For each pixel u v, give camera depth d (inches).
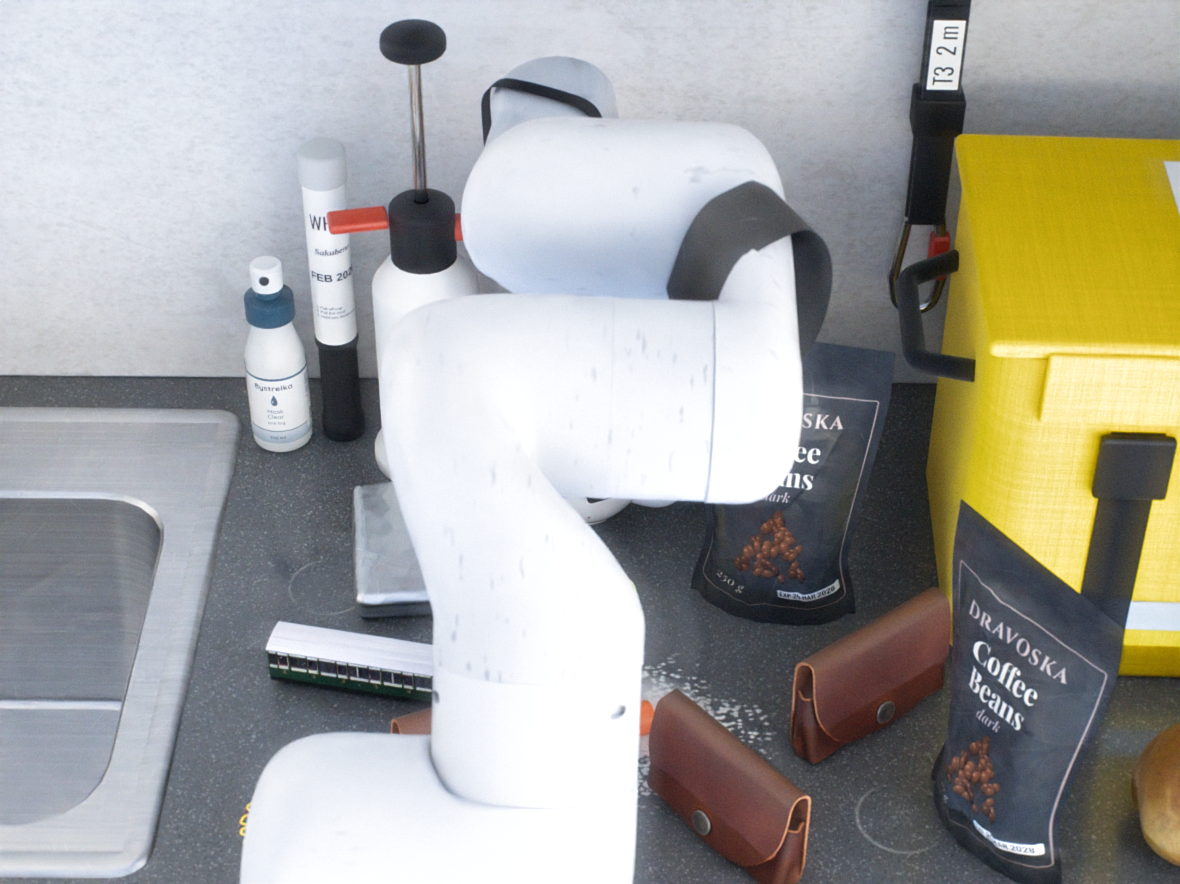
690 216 38.14
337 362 60.98
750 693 55.09
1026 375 49.98
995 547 47.38
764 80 58.77
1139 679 55.63
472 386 34.46
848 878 50.50
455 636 34.13
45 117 59.45
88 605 62.88
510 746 33.86
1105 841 51.45
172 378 64.93
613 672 34.16
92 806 51.82
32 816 61.55
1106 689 46.13
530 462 34.45
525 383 35.11
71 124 59.59
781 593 56.08
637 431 35.28
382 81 58.78
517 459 34.08
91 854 50.63
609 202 38.10
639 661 34.86
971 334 53.21
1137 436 50.59
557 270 38.58
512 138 38.76
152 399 64.14
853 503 54.99
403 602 56.54
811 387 53.14
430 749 35.62
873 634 52.60
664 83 58.82
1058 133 59.79
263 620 56.94
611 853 34.66
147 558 61.36
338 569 58.50
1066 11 57.51
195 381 64.83
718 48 58.18
